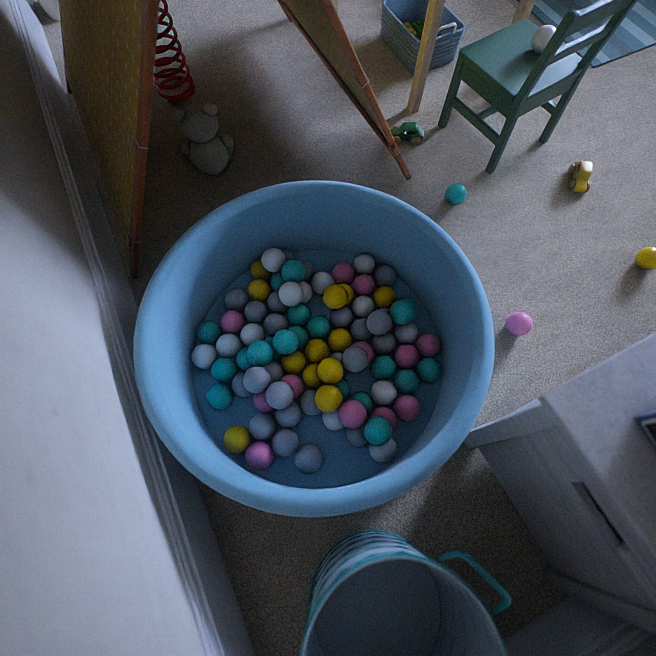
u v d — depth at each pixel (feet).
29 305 2.028
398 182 4.410
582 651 2.284
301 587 2.913
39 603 1.279
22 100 3.393
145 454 2.588
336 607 2.855
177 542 2.425
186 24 5.506
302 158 4.546
